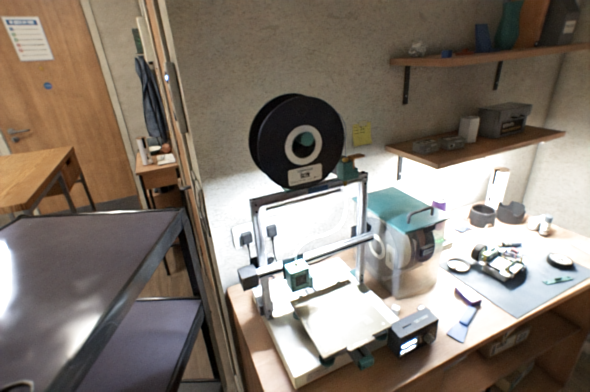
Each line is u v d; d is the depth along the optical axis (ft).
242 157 3.071
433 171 4.264
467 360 3.744
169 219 3.126
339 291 2.813
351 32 3.068
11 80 8.363
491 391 4.438
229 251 3.392
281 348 2.508
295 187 2.206
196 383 4.438
